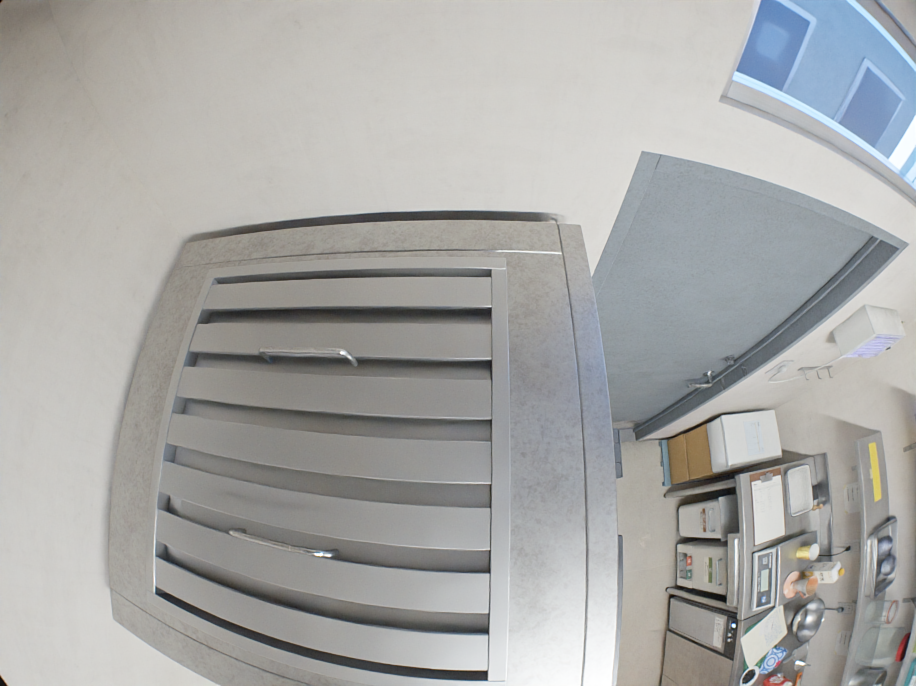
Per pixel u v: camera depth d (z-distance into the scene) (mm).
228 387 337
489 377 363
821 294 731
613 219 521
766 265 688
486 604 251
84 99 210
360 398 334
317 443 314
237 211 495
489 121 384
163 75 251
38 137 152
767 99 303
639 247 689
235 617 228
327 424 341
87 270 310
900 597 385
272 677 219
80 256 292
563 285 423
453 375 364
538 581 282
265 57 278
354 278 396
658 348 1115
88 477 290
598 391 364
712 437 1617
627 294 845
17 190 145
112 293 369
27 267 192
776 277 723
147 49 207
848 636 568
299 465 303
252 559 259
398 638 235
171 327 404
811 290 750
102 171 300
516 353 384
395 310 398
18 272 176
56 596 142
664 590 1719
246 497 286
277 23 243
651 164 419
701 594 1514
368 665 228
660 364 1236
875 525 655
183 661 204
